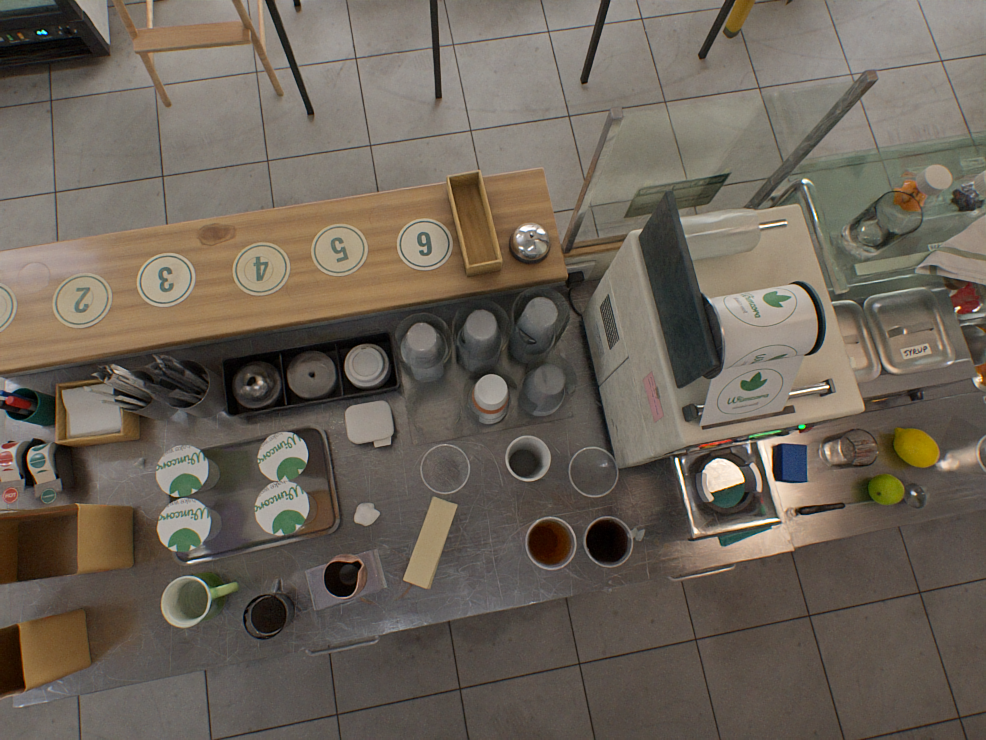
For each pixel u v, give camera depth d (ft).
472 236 4.343
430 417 4.651
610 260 4.597
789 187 3.929
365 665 7.018
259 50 7.850
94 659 4.244
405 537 4.478
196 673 6.948
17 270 4.210
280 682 6.955
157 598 4.340
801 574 7.373
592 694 7.022
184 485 4.113
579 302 4.903
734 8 8.622
